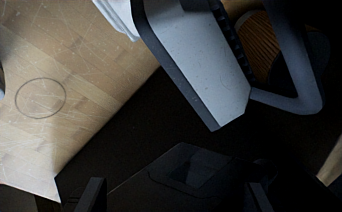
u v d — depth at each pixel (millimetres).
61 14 432
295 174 346
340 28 651
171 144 452
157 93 508
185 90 280
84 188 176
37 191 571
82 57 475
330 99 763
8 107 471
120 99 538
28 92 471
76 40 458
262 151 376
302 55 241
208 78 276
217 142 414
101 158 517
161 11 235
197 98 288
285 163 356
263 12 527
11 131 492
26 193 1843
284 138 773
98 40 471
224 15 272
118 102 539
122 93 533
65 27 443
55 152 543
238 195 186
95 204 157
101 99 524
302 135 796
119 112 539
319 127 806
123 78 519
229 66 279
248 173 198
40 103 487
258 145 382
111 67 501
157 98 504
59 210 1641
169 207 182
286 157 358
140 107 516
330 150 885
